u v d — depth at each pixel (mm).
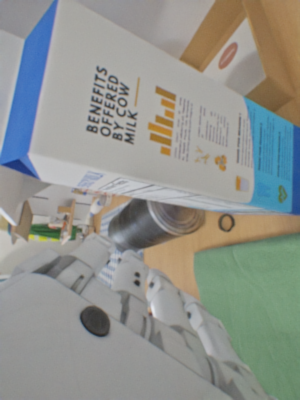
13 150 93
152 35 375
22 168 126
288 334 161
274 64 195
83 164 89
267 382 168
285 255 166
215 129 126
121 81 99
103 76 95
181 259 326
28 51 107
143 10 339
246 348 189
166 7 334
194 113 119
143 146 102
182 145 113
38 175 129
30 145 80
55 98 85
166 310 67
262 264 181
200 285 255
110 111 95
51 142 83
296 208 162
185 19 350
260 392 51
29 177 1041
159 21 354
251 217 220
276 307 171
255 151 143
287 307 163
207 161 121
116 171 95
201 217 287
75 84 89
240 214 234
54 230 2229
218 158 126
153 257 415
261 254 184
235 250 211
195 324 78
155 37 379
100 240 91
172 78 113
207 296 245
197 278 259
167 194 143
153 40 384
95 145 91
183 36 376
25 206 1391
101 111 93
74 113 88
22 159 109
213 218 274
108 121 95
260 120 148
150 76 107
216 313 229
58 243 3513
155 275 102
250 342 186
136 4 331
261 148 146
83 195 1203
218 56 313
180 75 116
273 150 152
